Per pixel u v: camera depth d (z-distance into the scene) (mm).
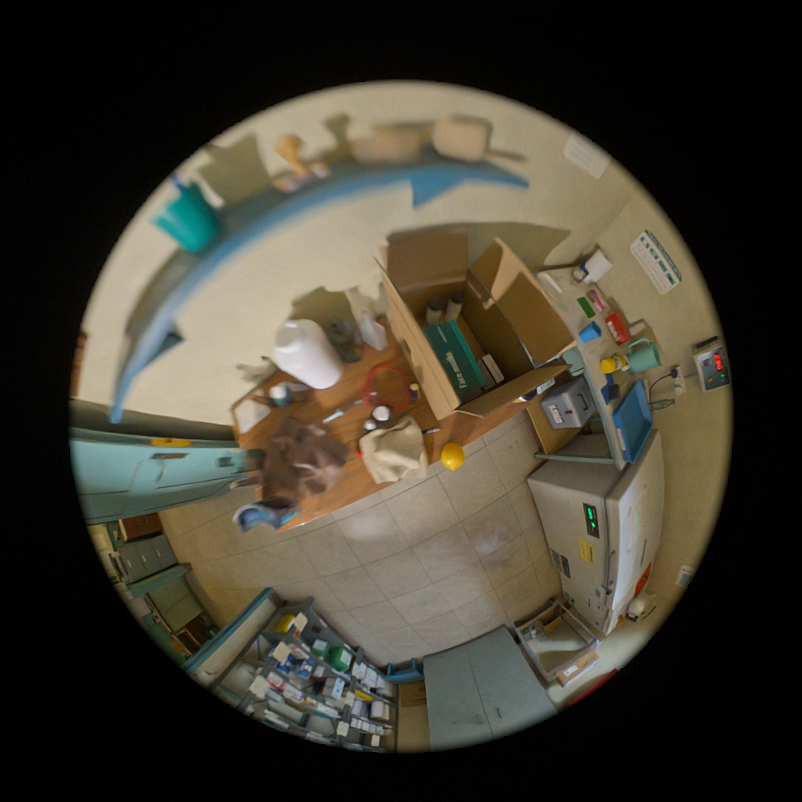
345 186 108
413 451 553
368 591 1233
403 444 558
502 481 1329
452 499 1320
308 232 255
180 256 111
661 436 530
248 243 115
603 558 557
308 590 1226
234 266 224
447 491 1328
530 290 350
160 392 299
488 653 858
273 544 1277
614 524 495
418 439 562
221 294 255
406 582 1244
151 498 447
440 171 113
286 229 223
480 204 302
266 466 577
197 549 1232
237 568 1230
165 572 773
